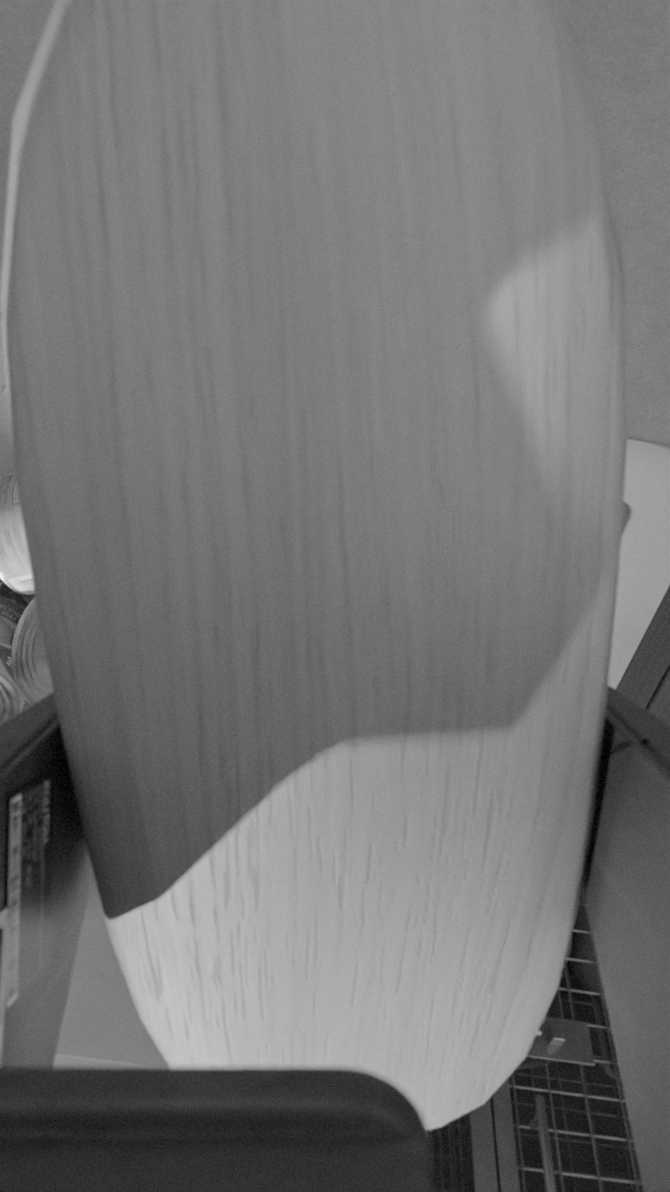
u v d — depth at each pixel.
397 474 0.088
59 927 0.112
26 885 0.101
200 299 0.080
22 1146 0.051
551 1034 1.384
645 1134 0.103
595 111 0.080
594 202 0.082
